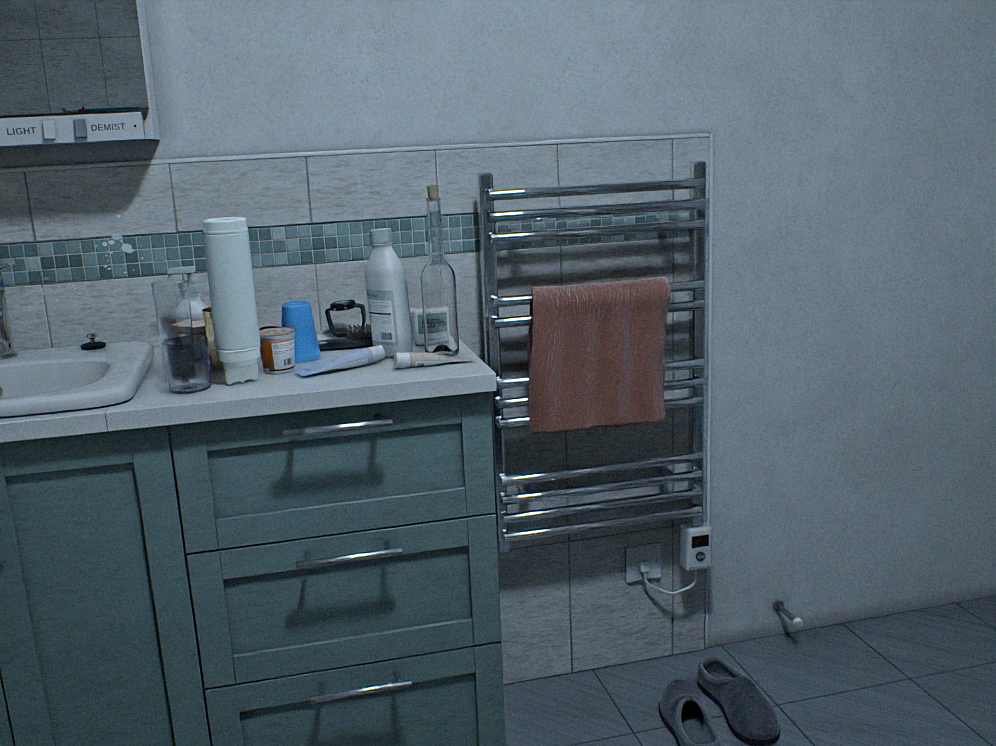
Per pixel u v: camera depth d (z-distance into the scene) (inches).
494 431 78.02
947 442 92.96
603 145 77.80
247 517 59.65
